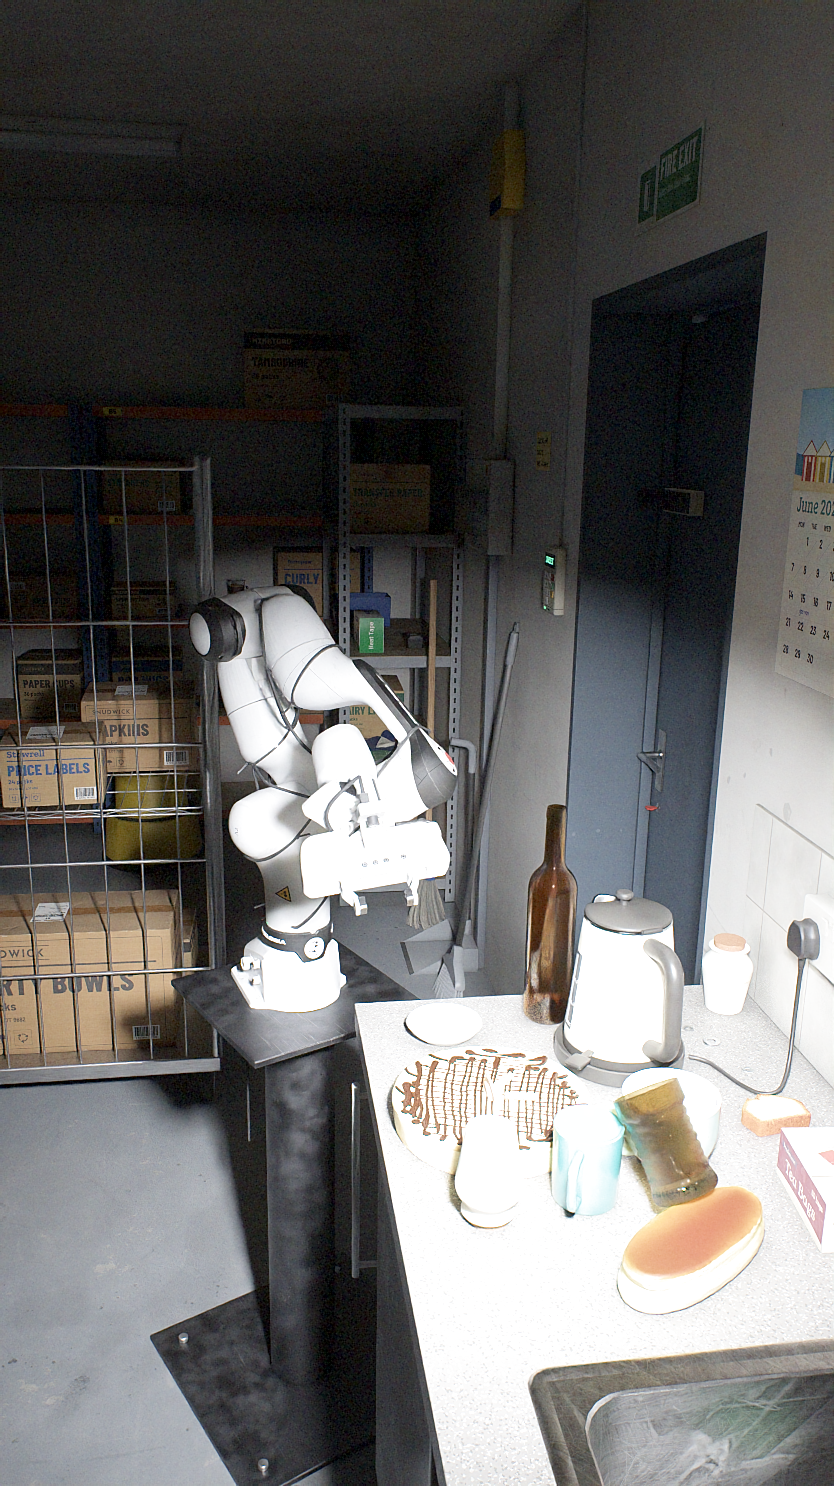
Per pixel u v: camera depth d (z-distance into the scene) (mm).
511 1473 957
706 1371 1063
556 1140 1280
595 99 2492
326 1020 1925
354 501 4090
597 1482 948
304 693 1734
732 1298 1158
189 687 3262
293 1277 2103
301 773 1921
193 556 5342
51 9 2678
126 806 4727
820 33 1524
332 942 2009
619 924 1513
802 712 1616
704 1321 1127
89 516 4795
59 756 2754
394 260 5128
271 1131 2047
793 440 1625
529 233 3090
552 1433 992
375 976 2086
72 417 4683
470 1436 992
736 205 1794
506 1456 973
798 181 1593
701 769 2523
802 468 1594
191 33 2821
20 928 2960
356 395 5258
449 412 3980
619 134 2340
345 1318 2333
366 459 4898
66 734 2890
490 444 3450
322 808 1547
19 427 5085
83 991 2983
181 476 4946
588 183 2556
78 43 2908
